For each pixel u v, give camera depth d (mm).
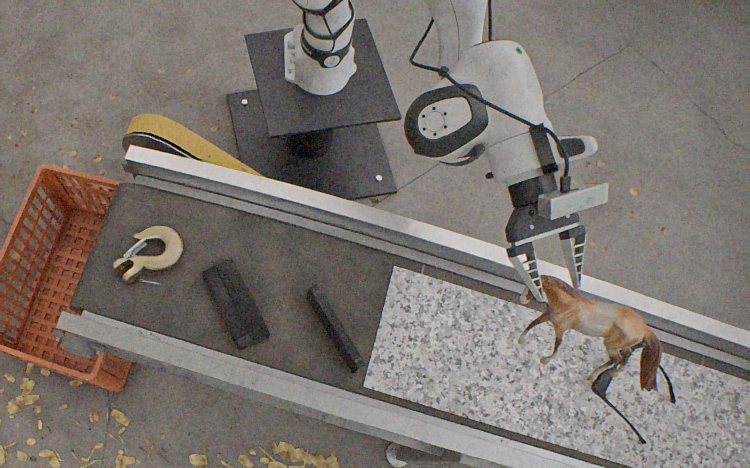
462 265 930
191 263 955
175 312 937
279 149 1559
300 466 1370
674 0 1653
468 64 598
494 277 923
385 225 900
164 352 871
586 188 548
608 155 1523
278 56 1277
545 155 571
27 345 1471
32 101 1663
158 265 933
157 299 944
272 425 1398
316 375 901
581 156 559
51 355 1455
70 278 1501
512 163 596
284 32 1294
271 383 852
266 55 1280
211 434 1401
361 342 909
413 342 902
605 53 1609
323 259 944
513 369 882
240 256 953
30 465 1405
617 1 1658
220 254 956
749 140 1515
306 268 942
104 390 1440
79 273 1506
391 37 1650
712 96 1557
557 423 858
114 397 1435
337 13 978
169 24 1703
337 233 954
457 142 624
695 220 1462
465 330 902
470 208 1503
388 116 1225
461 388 880
